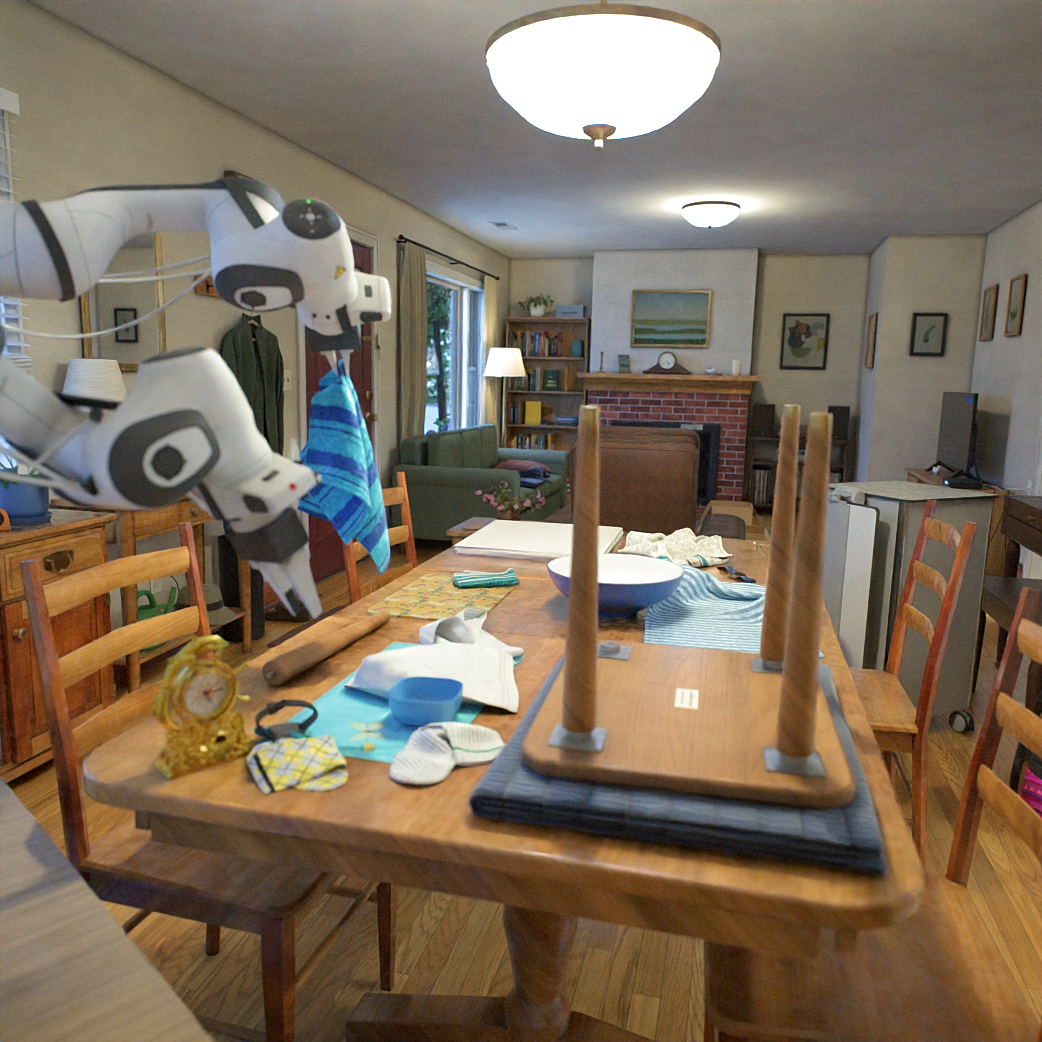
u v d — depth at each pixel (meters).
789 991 1.122
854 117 3.862
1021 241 5.840
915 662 2.939
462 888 0.972
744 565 2.292
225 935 1.895
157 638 1.606
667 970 1.815
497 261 8.286
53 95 2.962
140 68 3.368
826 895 0.820
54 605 1.370
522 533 2.548
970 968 1.174
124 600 3.020
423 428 6.466
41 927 0.863
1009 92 3.490
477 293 7.982
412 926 1.941
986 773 1.319
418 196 5.783
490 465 7.133
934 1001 1.110
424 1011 1.583
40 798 2.478
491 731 1.151
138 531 3.043
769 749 1.004
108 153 3.231
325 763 1.045
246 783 1.016
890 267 6.907
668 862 0.870
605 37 1.368
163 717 1.018
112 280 1.142
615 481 3.239
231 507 0.895
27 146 2.870
